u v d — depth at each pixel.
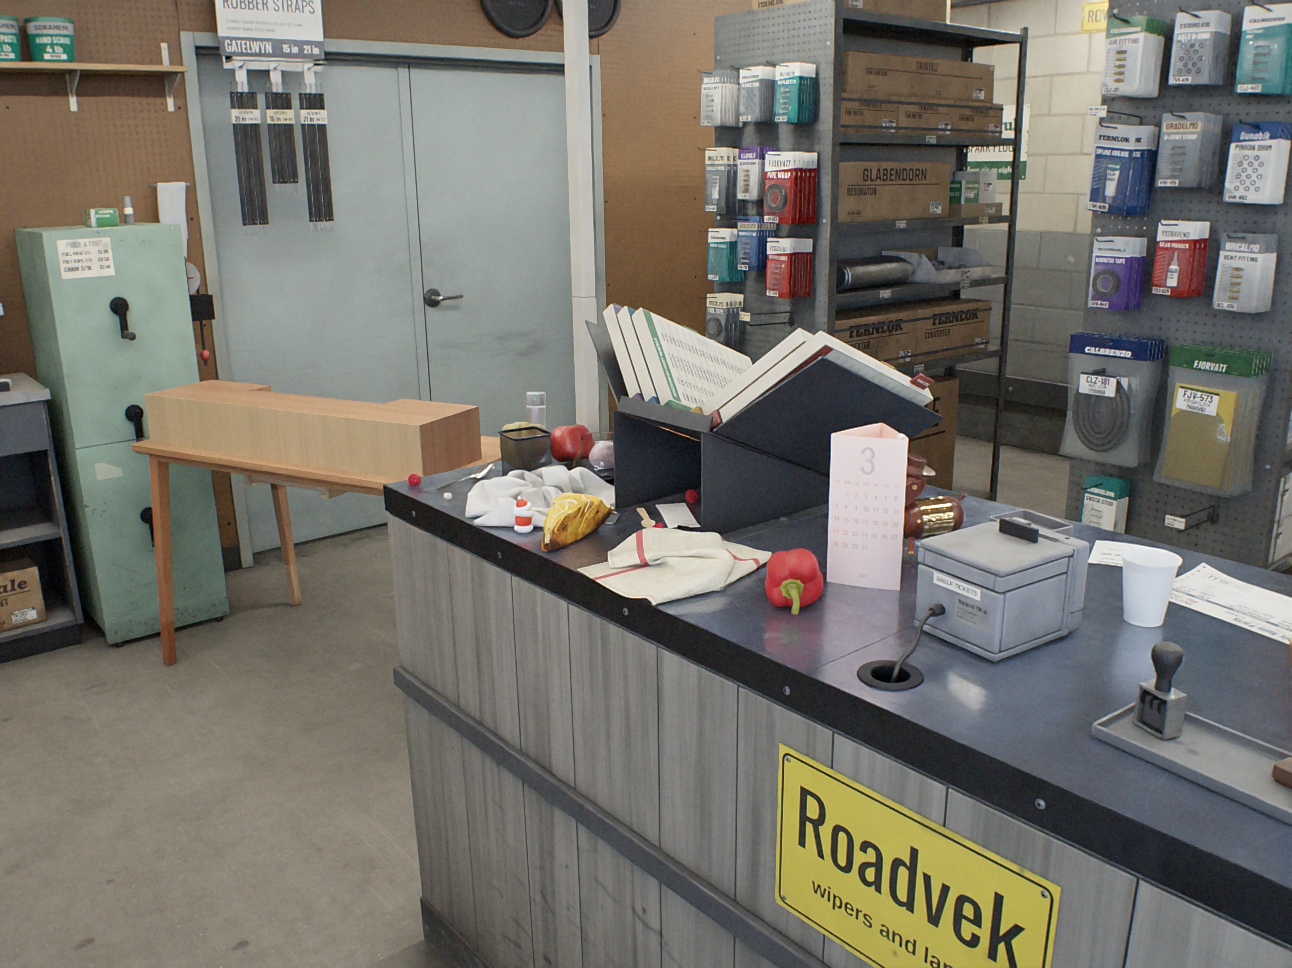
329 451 3.028
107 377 3.473
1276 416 2.820
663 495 1.845
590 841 1.624
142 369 3.539
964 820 1.051
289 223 4.376
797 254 3.891
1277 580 1.429
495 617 1.721
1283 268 2.736
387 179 4.608
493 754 1.785
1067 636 1.271
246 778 2.854
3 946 2.202
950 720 1.082
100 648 3.670
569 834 1.670
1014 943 1.028
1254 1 2.659
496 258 5.034
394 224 4.672
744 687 1.282
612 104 5.132
